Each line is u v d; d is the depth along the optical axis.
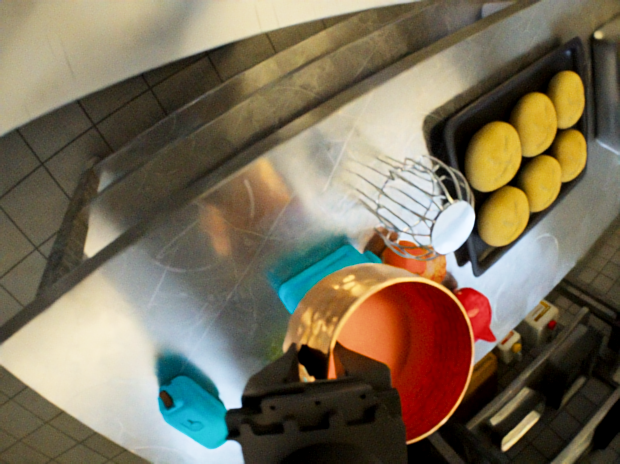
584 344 1.601
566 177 0.521
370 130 0.376
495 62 0.412
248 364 0.431
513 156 0.425
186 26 0.297
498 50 0.407
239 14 0.312
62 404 0.343
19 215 0.982
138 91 1.013
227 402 0.442
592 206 0.684
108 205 0.625
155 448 0.424
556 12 0.427
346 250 0.410
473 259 0.508
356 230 0.419
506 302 0.648
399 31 0.730
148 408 0.394
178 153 0.647
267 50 1.127
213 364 0.408
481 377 1.849
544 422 1.869
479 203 0.493
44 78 0.261
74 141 0.984
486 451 1.436
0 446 1.215
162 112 1.069
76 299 0.311
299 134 0.345
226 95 0.944
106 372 0.353
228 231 0.353
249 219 0.358
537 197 0.487
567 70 0.478
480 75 0.410
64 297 0.305
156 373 0.380
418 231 0.463
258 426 0.156
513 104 0.450
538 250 0.631
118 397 0.371
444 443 1.532
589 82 0.520
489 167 0.421
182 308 0.364
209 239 0.348
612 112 0.519
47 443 1.319
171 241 0.332
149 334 0.358
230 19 0.310
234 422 0.156
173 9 0.286
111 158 0.878
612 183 0.699
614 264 2.384
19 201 0.968
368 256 0.400
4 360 0.296
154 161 0.633
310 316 0.256
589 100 0.538
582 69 0.468
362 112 0.363
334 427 0.151
